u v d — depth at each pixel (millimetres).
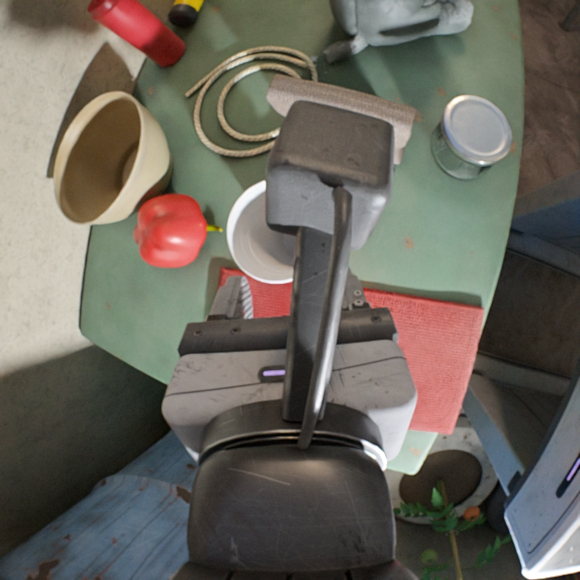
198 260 373
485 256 293
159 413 796
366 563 60
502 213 283
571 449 225
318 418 84
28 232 311
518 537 235
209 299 373
